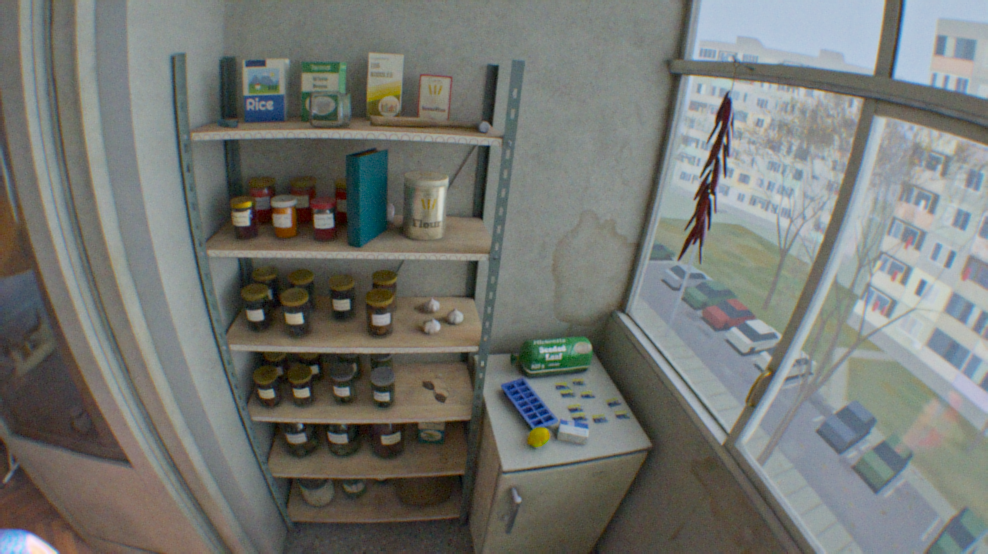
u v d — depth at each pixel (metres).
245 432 1.201
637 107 1.282
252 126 0.862
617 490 1.287
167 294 0.772
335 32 1.007
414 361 1.571
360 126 0.924
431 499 1.603
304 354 1.322
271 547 1.282
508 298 1.523
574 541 1.429
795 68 0.726
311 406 1.266
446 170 1.262
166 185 0.752
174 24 0.672
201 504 1.028
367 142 1.172
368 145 1.177
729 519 0.880
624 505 1.428
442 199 1.089
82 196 0.576
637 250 1.546
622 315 1.622
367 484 1.710
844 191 0.642
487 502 1.294
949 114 0.385
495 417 1.278
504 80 1.168
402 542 1.560
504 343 1.617
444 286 1.446
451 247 1.085
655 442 1.280
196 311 0.919
